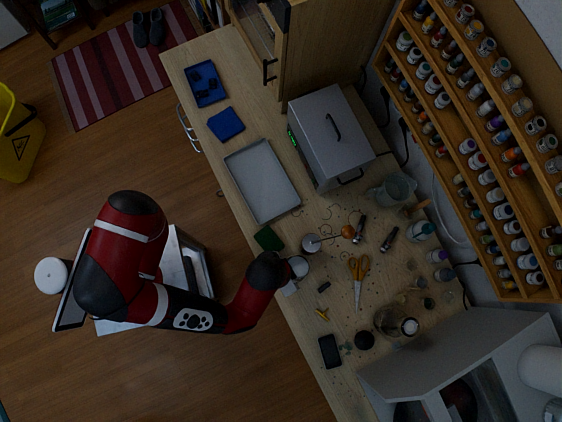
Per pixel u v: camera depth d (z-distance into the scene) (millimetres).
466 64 876
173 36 2404
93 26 2373
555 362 763
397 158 1496
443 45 899
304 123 1201
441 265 1380
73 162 2264
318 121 1204
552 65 644
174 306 791
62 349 2099
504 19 697
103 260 668
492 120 831
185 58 1465
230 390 2105
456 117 1008
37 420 2026
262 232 1343
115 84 2341
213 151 1412
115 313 686
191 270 1978
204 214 2245
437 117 1005
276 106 1446
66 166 2259
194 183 2270
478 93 835
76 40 2389
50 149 2271
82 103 2316
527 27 654
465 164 989
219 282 2192
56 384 2066
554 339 906
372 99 1457
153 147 2294
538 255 827
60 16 2225
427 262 1380
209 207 2252
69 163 2262
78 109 2309
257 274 965
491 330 1024
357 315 1344
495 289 1072
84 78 2342
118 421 2052
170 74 1453
